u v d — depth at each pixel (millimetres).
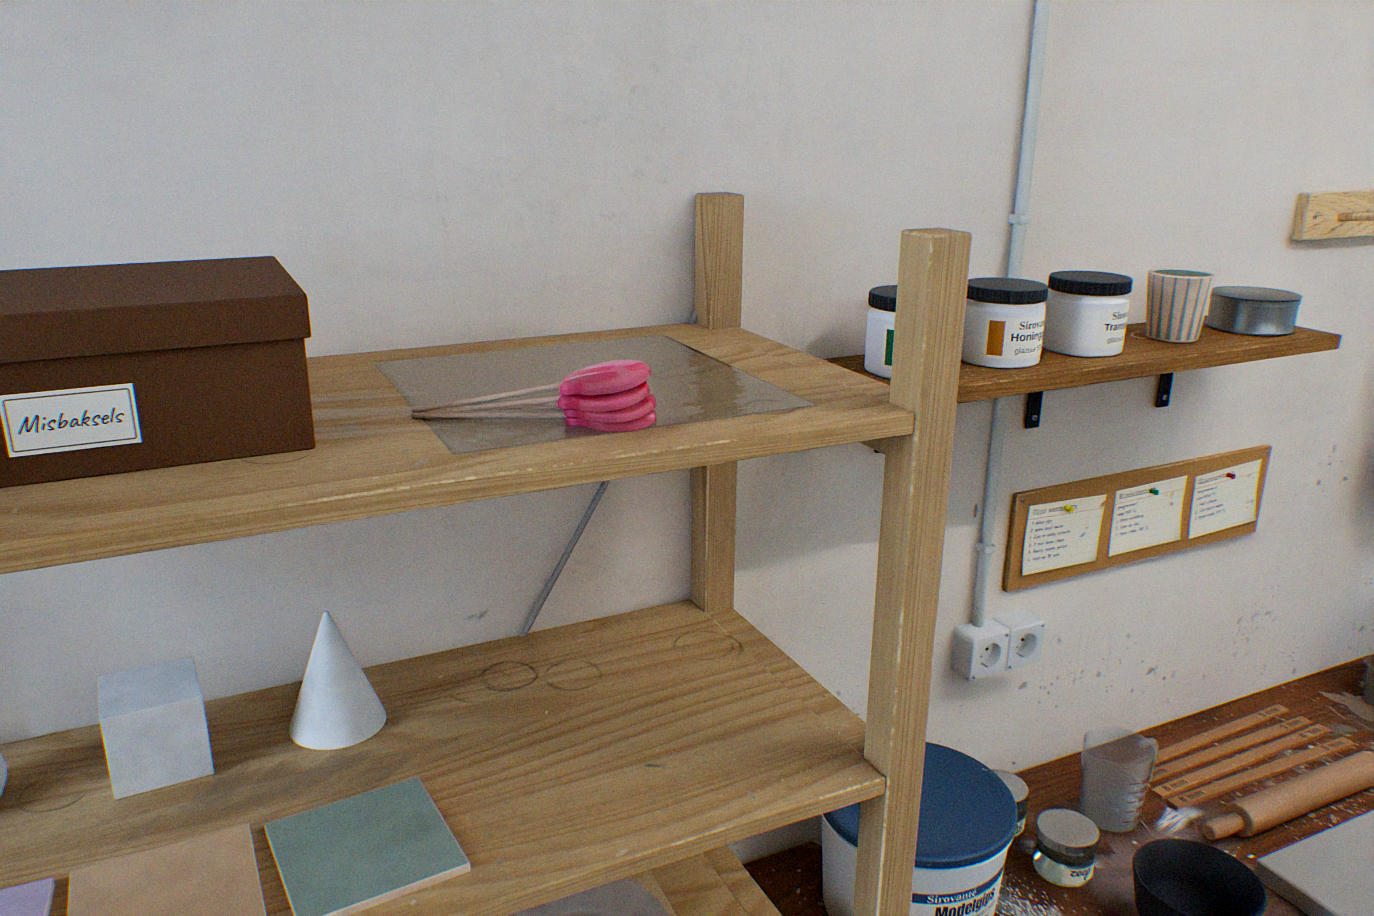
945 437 865
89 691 1022
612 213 1114
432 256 1045
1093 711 1712
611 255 1127
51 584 980
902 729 941
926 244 808
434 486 688
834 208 1230
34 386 663
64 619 994
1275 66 1474
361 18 957
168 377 695
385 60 976
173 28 897
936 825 1279
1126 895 1405
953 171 1288
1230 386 1629
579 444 764
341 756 978
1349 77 1546
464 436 780
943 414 857
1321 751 1705
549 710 1053
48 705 1009
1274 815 1511
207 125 928
